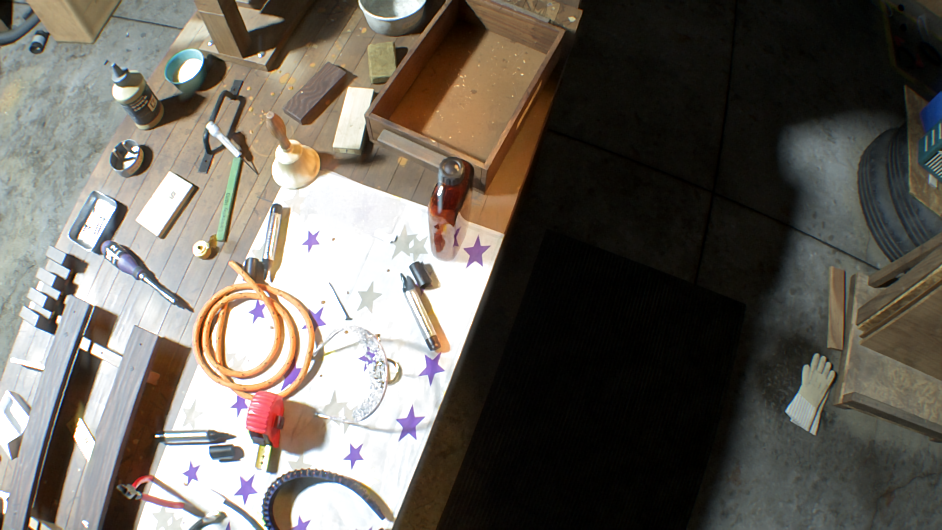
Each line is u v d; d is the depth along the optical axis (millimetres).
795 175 1947
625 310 1788
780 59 2128
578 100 2031
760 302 1793
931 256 1324
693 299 1795
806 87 2085
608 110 2019
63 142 2009
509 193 946
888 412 1530
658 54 2109
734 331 1761
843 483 1581
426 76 1009
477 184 922
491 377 1727
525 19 967
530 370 1730
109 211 941
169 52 1054
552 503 1605
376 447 821
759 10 2218
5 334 1754
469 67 1015
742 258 1842
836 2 2279
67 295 892
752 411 1678
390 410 838
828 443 1631
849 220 1891
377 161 965
